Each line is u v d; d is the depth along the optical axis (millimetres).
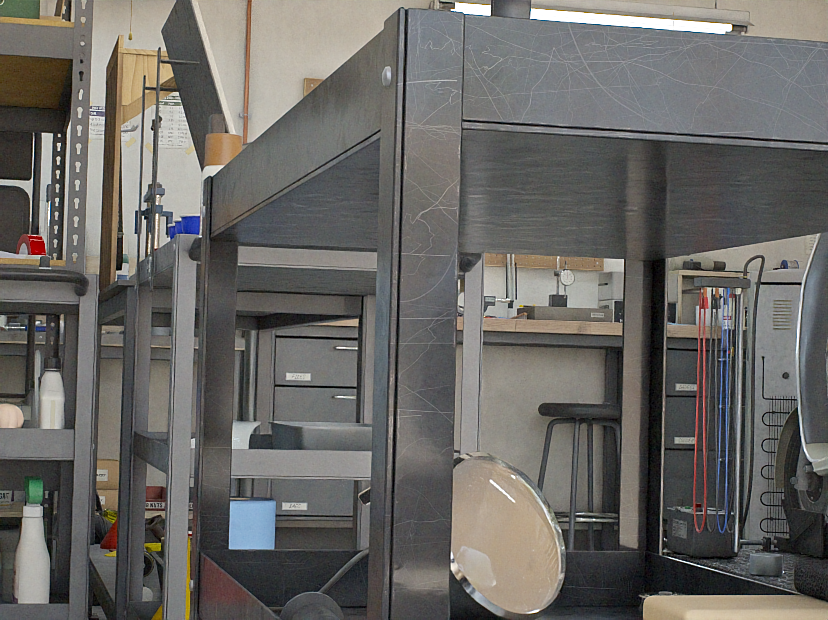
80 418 3082
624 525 1627
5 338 5977
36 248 4425
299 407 6237
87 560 3077
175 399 2659
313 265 2719
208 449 1541
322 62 6877
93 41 6674
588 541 6815
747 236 1355
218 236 1495
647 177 991
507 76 828
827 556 5203
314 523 6810
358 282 3070
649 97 844
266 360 4964
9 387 6561
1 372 6556
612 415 6517
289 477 2700
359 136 909
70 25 3726
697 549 5032
